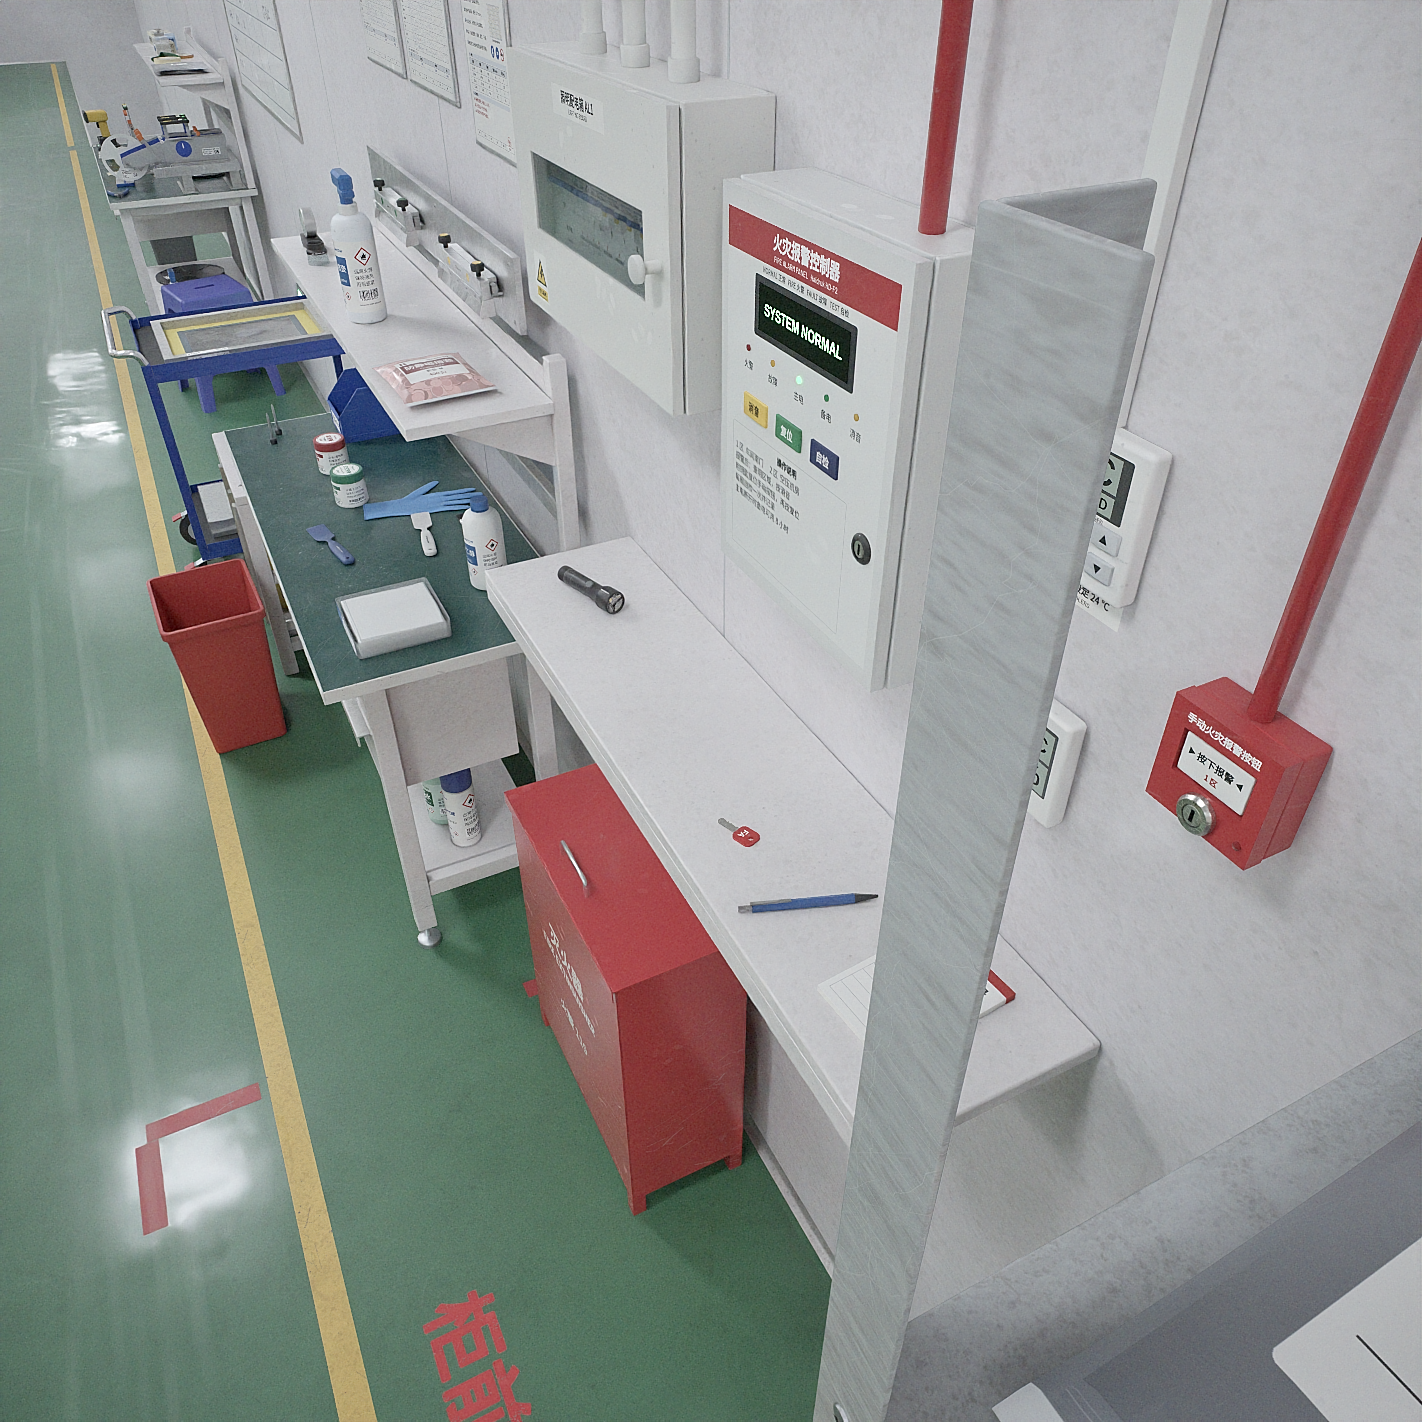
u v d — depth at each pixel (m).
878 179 0.942
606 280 1.245
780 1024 1.034
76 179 8.190
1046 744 0.908
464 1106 2.062
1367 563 0.636
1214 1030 0.858
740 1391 1.676
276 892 2.493
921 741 0.227
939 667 0.214
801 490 1.015
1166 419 0.737
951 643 0.208
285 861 2.571
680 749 1.322
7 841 2.625
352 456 2.570
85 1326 1.752
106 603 3.473
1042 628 0.183
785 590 1.100
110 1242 1.859
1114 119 0.709
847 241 0.844
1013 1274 0.435
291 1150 1.992
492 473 2.447
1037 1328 0.418
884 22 0.880
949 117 0.782
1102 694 0.867
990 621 0.195
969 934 0.231
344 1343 1.731
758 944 1.083
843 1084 0.958
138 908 2.456
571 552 1.702
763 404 1.032
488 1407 1.659
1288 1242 0.423
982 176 0.829
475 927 2.410
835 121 0.974
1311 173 0.603
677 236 1.076
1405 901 0.675
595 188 1.286
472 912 2.445
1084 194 0.175
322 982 2.292
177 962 2.335
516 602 1.587
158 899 2.477
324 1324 1.754
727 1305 1.777
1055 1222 1.154
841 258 0.857
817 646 1.279
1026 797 0.203
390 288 2.209
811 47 0.975
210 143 4.633
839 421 0.924
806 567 1.047
